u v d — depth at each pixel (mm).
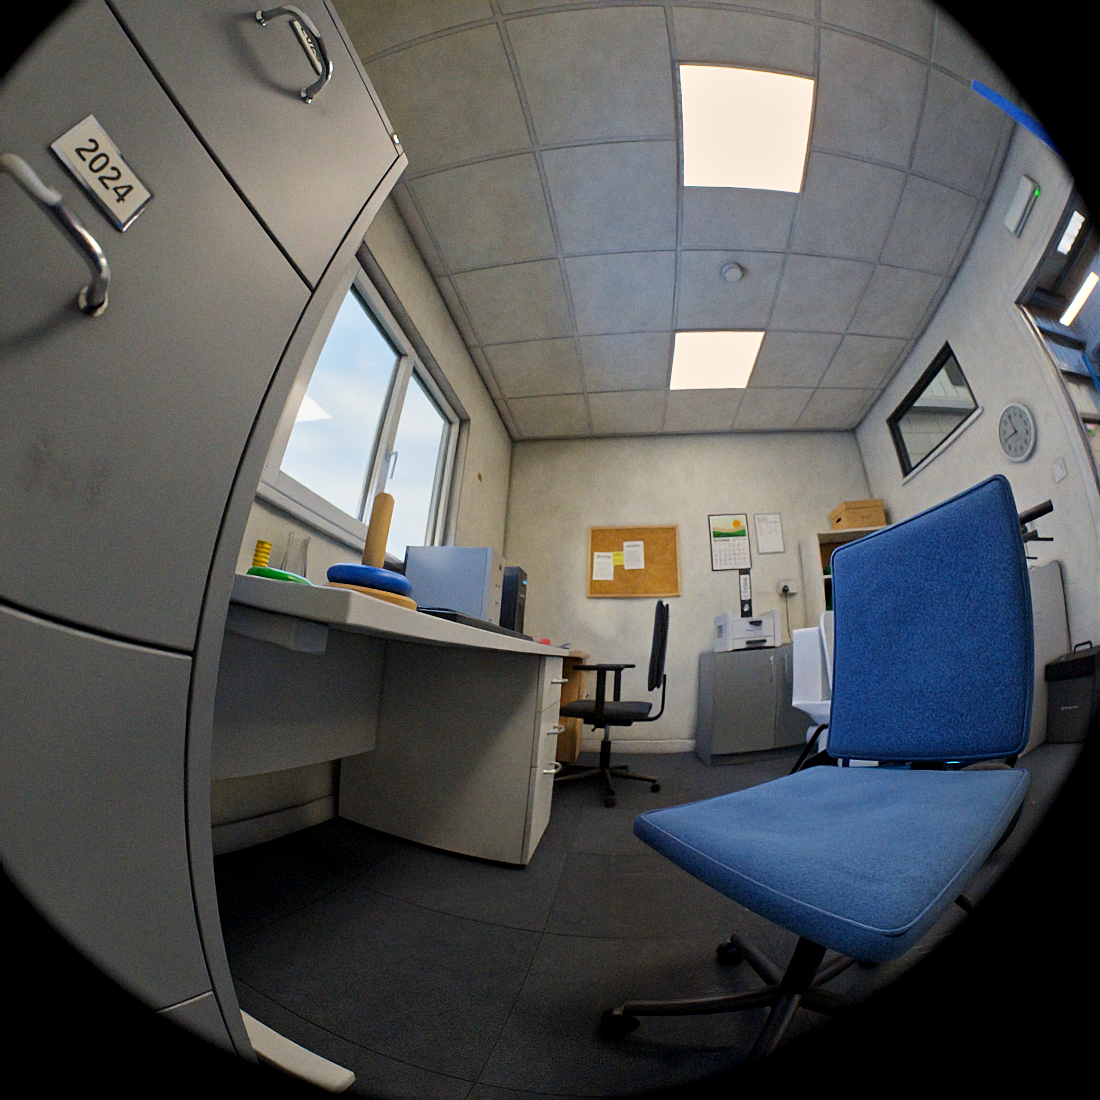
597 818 1264
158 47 104
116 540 162
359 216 398
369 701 1112
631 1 723
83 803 90
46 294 107
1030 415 835
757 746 1804
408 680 1178
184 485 215
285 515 1079
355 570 383
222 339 242
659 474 3218
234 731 621
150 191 154
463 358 2540
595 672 2710
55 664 109
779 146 1102
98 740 119
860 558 592
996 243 808
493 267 2001
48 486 121
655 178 1421
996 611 272
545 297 2166
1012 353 919
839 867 168
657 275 1922
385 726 1126
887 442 2338
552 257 1916
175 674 187
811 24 558
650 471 3248
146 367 183
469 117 1251
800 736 1739
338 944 397
